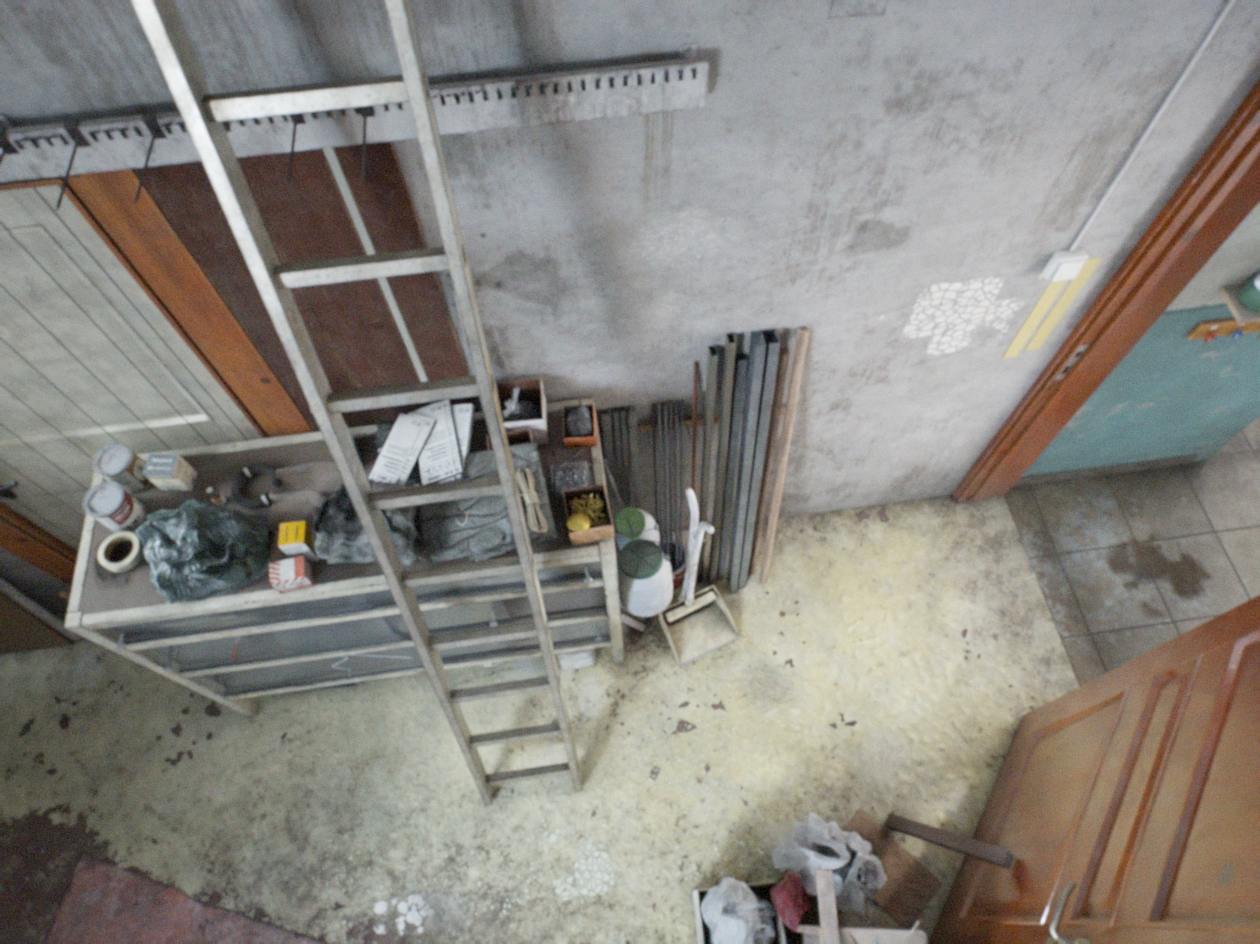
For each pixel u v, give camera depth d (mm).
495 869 2768
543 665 3092
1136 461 3374
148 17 1066
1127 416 2997
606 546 2147
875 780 2885
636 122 1581
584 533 2102
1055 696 3014
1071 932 1818
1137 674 2225
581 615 2571
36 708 3040
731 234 1885
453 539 2071
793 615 3170
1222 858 1463
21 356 1947
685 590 3027
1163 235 2046
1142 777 1898
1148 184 1933
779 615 3173
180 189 1555
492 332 2073
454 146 1571
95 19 1275
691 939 2664
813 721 2983
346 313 1919
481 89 1429
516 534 1870
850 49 1506
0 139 1382
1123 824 1864
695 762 2921
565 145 1605
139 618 2077
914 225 1944
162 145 1438
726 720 2988
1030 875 2189
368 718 3008
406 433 2197
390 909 2716
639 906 2711
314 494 2202
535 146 1597
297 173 1560
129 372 2052
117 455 2173
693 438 2537
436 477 2129
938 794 2861
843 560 3274
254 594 2097
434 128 1239
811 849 2570
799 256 1984
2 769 2940
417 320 1975
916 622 3151
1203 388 2887
